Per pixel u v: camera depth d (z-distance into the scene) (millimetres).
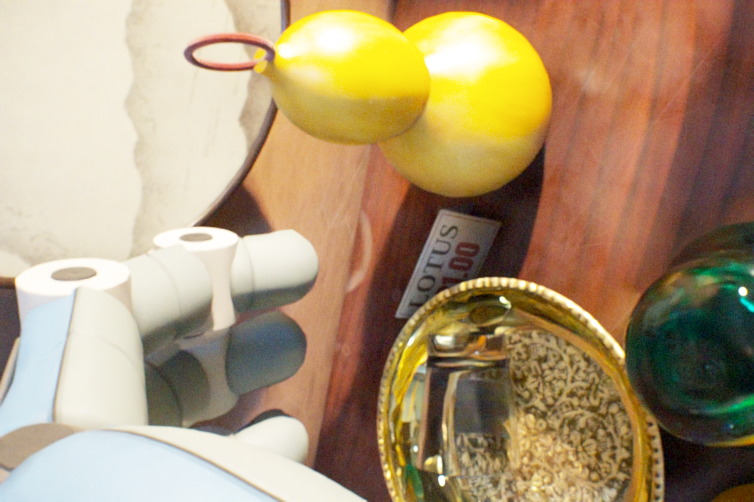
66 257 233
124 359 115
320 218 376
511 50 249
